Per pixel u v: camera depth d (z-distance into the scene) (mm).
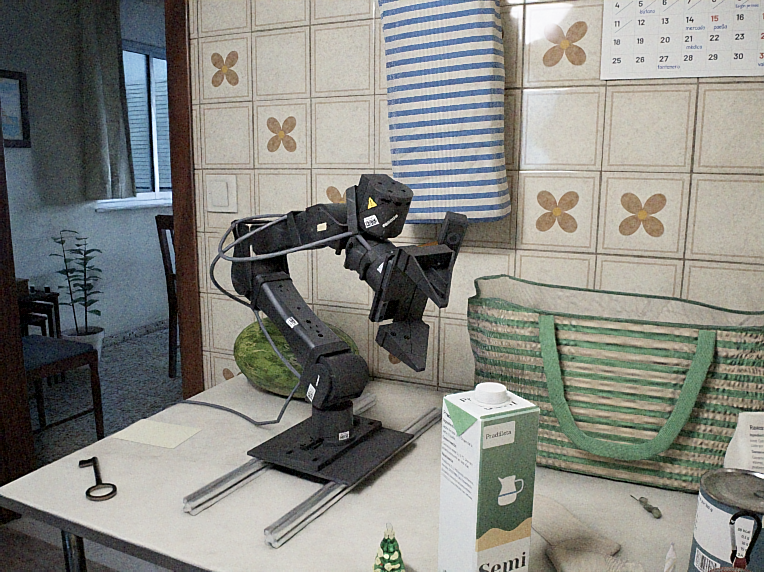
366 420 1046
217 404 1209
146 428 1089
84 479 904
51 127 3727
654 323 860
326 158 1338
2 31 3373
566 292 1081
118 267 4314
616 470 900
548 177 1155
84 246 4034
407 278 778
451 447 633
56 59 3710
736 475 685
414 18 1071
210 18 1400
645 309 1034
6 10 3380
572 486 897
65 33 3748
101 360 3961
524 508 624
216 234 1493
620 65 1067
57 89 3739
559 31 1104
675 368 848
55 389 3421
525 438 608
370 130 1286
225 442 1040
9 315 2055
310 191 1367
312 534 776
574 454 922
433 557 730
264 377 1206
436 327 1298
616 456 867
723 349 819
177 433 1070
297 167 1371
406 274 771
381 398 1250
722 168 1033
